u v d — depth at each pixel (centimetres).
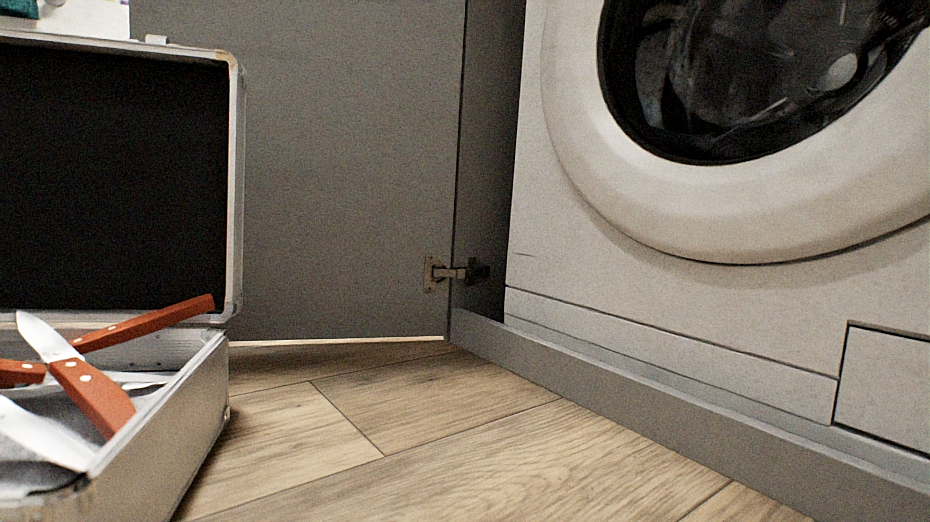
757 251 42.3
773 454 40.3
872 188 35.5
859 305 38.9
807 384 42.0
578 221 61.2
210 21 61.5
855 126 36.3
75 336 43.1
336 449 44.0
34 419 29.5
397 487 39.0
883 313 37.7
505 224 81.1
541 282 66.7
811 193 38.3
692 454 45.8
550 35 60.2
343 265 70.4
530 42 66.8
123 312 46.5
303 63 65.1
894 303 37.1
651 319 53.5
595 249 59.3
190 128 47.0
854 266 39.0
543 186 65.8
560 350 58.8
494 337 68.3
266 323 68.6
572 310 62.6
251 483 38.4
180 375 34.4
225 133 47.6
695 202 46.0
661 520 36.9
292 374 60.5
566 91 58.3
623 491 40.3
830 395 40.7
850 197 36.5
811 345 41.6
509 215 81.4
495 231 79.9
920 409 36.1
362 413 51.3
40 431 28.8
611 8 55.7
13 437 27.6
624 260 56.0
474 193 76.0
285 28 63.9
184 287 47.6
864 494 35.5
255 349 68.5
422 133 70.8
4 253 44.3
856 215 36.5
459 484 39.9
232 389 55.2
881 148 34.8
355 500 37.1
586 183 56.6
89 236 45.6
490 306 81.6
